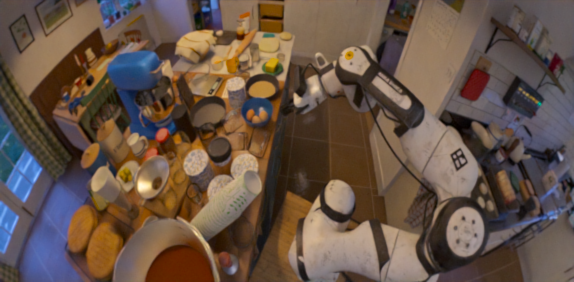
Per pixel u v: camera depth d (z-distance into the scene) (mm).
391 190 1561
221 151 607
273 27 2630
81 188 1365
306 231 415
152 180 534
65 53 1330
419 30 1178
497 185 655
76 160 1559
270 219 1382
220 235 579
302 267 369
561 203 508
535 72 562
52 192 1196
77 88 1300
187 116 725
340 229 425
